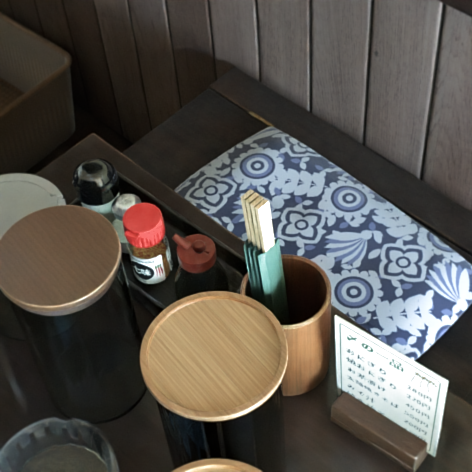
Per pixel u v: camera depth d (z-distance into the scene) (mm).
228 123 1538
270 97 1568
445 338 1275
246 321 750
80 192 1013
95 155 1141
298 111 1545
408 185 1438
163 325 752
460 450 889
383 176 1452
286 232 1353
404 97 1356
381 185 1441
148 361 733
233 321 750
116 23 1828
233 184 1413
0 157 1983
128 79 1936
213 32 1605
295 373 898
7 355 979
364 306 1271
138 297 991
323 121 1529
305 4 1386
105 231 808
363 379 854
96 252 795
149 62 1830
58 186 1114
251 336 741
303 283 909
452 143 1343
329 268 1312
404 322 1255
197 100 1573
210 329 747
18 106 1936
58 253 796
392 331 1248
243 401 708
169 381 721
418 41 1265
